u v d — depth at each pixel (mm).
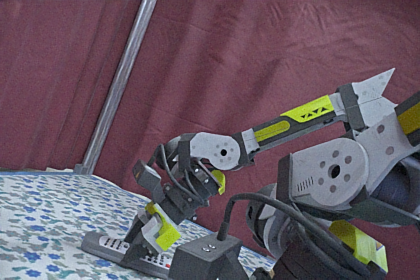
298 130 545
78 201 819
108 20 1009
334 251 269
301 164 309
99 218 759
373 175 250
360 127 516
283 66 996
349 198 256
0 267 450
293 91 991
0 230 545
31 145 906
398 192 266
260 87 1009
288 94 993
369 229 912
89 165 1095
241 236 1004
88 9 923
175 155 612
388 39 932
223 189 612
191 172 609
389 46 930
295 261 287
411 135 231
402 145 239
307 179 297
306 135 984
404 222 277
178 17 1098
